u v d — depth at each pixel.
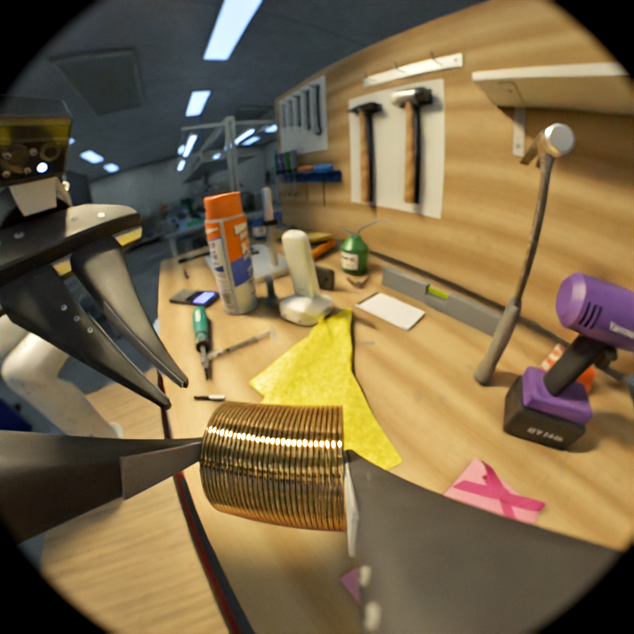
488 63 0.214
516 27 0.138
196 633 0.108
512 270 0.381
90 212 0.103
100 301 0.094
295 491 0.071
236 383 0.328
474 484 0.170
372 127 0.516
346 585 0.107
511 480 0.165
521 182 0.295
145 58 0.809
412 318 0.444
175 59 0.963
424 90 0.328
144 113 1.729
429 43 0.265
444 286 0.571
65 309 0.072
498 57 0.194
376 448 0.235
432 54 0.254
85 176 1.290
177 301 0.533
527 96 0.179
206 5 0.538
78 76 0.628
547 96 0.155
